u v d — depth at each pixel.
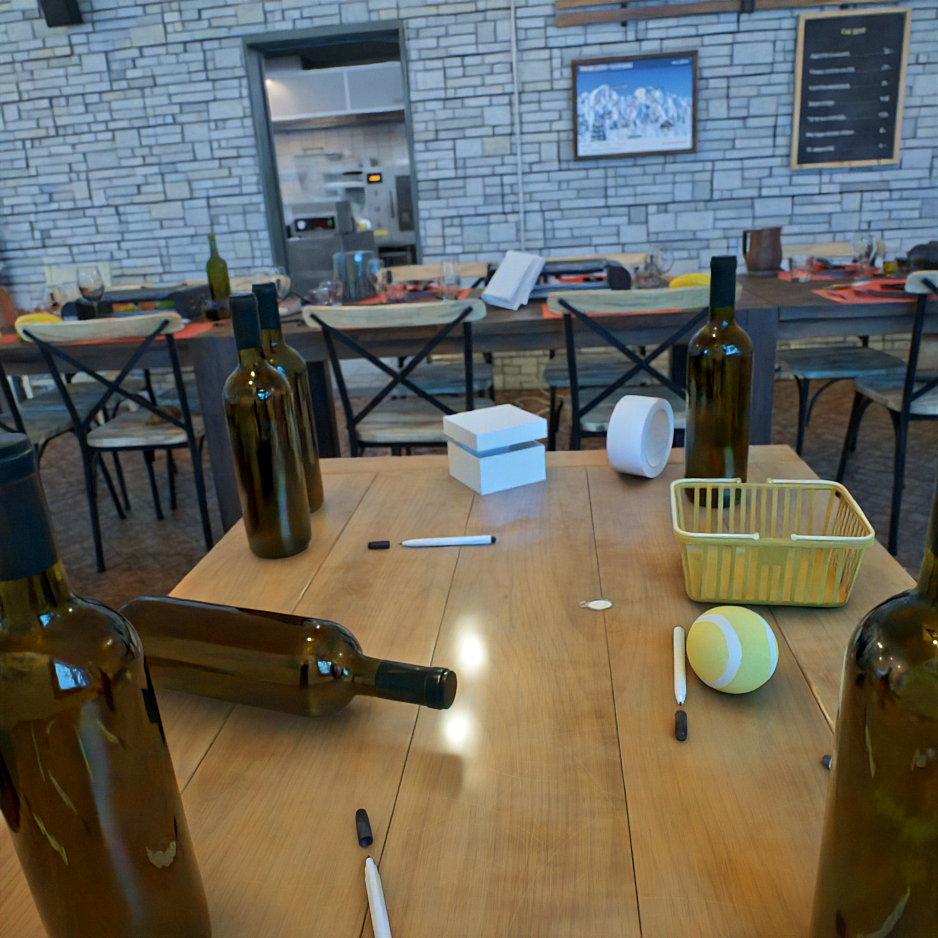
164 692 0.641
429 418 2.446
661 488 0.999
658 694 0.595
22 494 0.307
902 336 4.292
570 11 3.911
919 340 2.128
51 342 2.492
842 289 2.408
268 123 4.396
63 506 3.239
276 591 0.800
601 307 2.052
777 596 0.688
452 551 0.863
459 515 0.959
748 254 2.848
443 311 2.052
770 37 3.856
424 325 2.285
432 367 3.185
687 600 0.727
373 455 3.617
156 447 2.505
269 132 4.412
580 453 1.153
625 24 3.874
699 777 0.508
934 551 0.278
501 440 1.006
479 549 0.863
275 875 0.455
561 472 1.081
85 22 4.164
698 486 0.795
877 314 2.153
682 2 3.847
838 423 3.602
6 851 0.484
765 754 0.524
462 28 3.989
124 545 2.808
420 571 0.822
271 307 0.920
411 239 8.335
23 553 0.311
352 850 0.470
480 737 0.562
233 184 4.375
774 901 0.415
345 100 7.715
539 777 0.519
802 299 2.277
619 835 0.467
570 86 4.031
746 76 3.957
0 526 0.305
